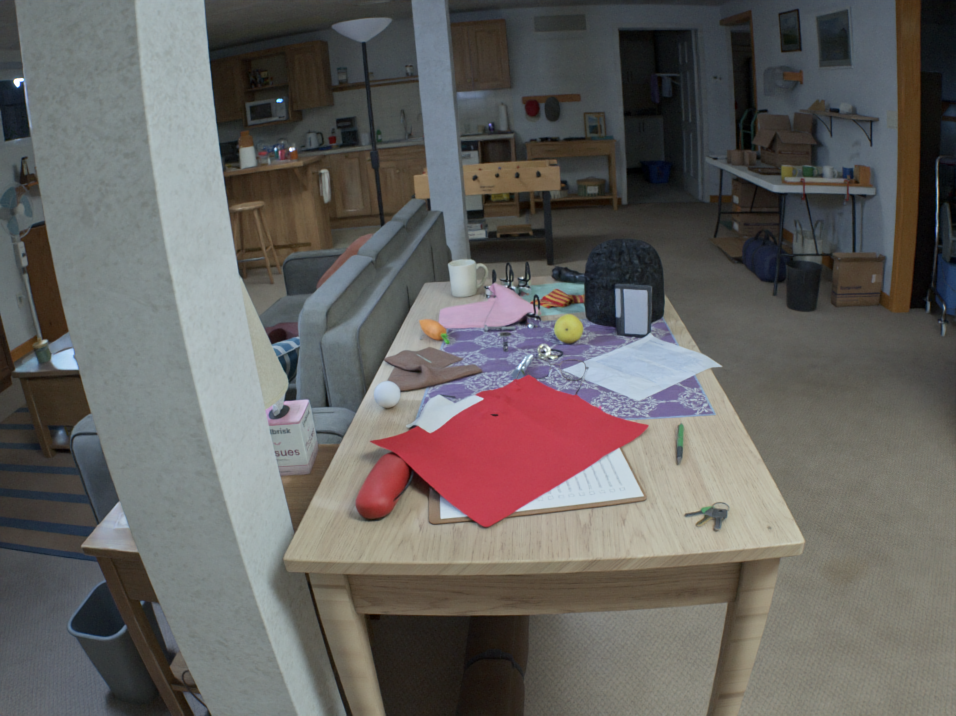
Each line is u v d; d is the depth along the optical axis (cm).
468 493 102.6
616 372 141.3
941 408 256.1
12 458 287.1
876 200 383.0
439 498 102.9
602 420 122.0
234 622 93.6
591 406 126.0
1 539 221.8
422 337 171.8
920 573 167.0
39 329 428.4
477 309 185.3
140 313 76.0
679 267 497.4
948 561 168.5
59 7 62.4
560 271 206.0
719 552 84.6
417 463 107.7
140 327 76.7
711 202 756.1
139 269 73.9
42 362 274.5
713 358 333.4
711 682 148.1
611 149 710.8
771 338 351.5
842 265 380.2
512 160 709.2
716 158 522.2
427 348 163.6
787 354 329.3
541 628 174.9
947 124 678.5
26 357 432.2
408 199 733.1
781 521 88.2
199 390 79.4
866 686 134.9
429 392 140.2
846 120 410.2
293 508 130.8
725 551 84.5
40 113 67.4
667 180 917.1
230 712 103.0
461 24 678.4
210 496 84.9
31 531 227.6
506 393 130.3
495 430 117.7
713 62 695.6
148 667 134.4
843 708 130.6
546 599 94.8
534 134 749.5
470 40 685.1
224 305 87.2
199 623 94.7
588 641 168.2
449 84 355.5
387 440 115.8
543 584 93.7
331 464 115.8
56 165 69.8
